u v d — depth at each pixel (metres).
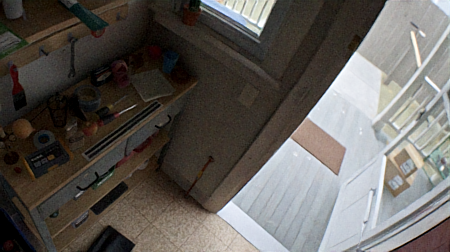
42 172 0.971
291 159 2.267
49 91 1.214
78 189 1.126
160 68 1.417
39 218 1.051
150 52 1.412
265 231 1.835
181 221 1.851
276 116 1.157
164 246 1.733
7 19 0.717
